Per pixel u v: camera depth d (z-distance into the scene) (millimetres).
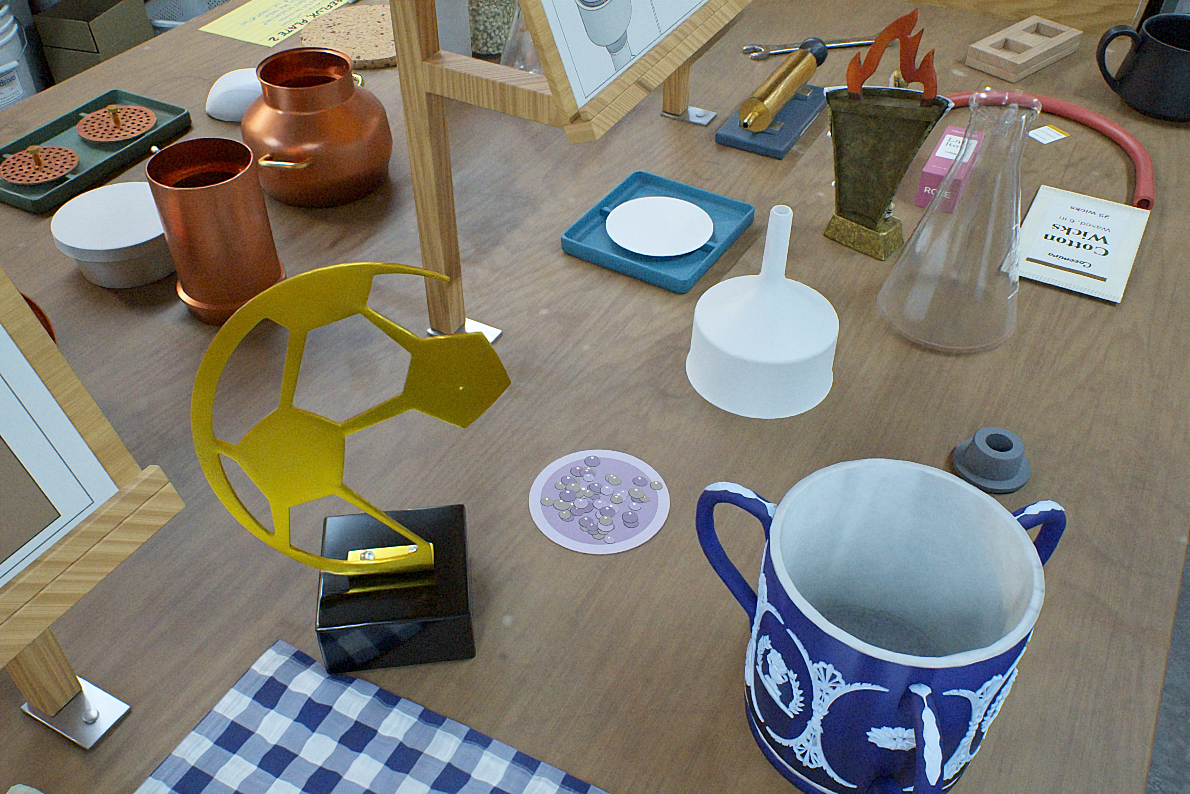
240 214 758
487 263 874
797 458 707
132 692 575
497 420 734
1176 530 661
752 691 535
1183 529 661
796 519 522
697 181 971
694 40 695
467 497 680
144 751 550
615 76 646
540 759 546
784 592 467
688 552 647
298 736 554
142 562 641
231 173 794
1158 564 641
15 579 353
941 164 925
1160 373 771
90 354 786
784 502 504
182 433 724
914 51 775
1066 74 1130
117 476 393
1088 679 582
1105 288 838
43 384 370
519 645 597
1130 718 564
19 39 2640
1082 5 1212
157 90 1103
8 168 960
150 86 1109
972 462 689
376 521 610
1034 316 821
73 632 604
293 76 942
